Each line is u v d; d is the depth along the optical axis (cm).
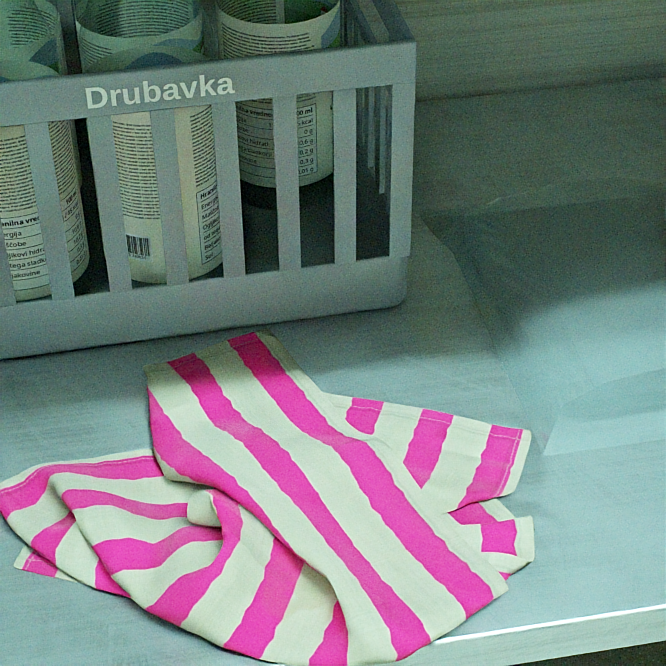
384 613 73.2
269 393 89.5
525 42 121.3
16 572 78.3
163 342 94.0
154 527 79.3
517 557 77.1
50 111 82.1
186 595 73.3
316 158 103.0
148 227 91.8
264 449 83.0
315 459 82.3
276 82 83.9
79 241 94.1
